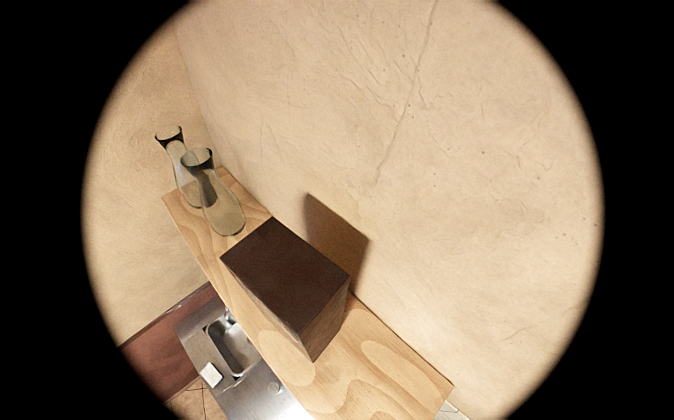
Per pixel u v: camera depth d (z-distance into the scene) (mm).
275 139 385
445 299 286
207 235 594
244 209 659
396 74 174
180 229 601
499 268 201
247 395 907
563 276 157
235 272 253
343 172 297
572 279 151
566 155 120
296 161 374
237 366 1079
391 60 170
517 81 120
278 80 288
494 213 178
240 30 285
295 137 335
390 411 375
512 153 145
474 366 319
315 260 269
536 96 116
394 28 154
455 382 397
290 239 286
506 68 120
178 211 640
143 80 476
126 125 504
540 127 124
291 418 865
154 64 474
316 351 364
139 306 836
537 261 169
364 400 386
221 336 1190
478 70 132
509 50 113
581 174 117
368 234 335
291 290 244
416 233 259
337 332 453
